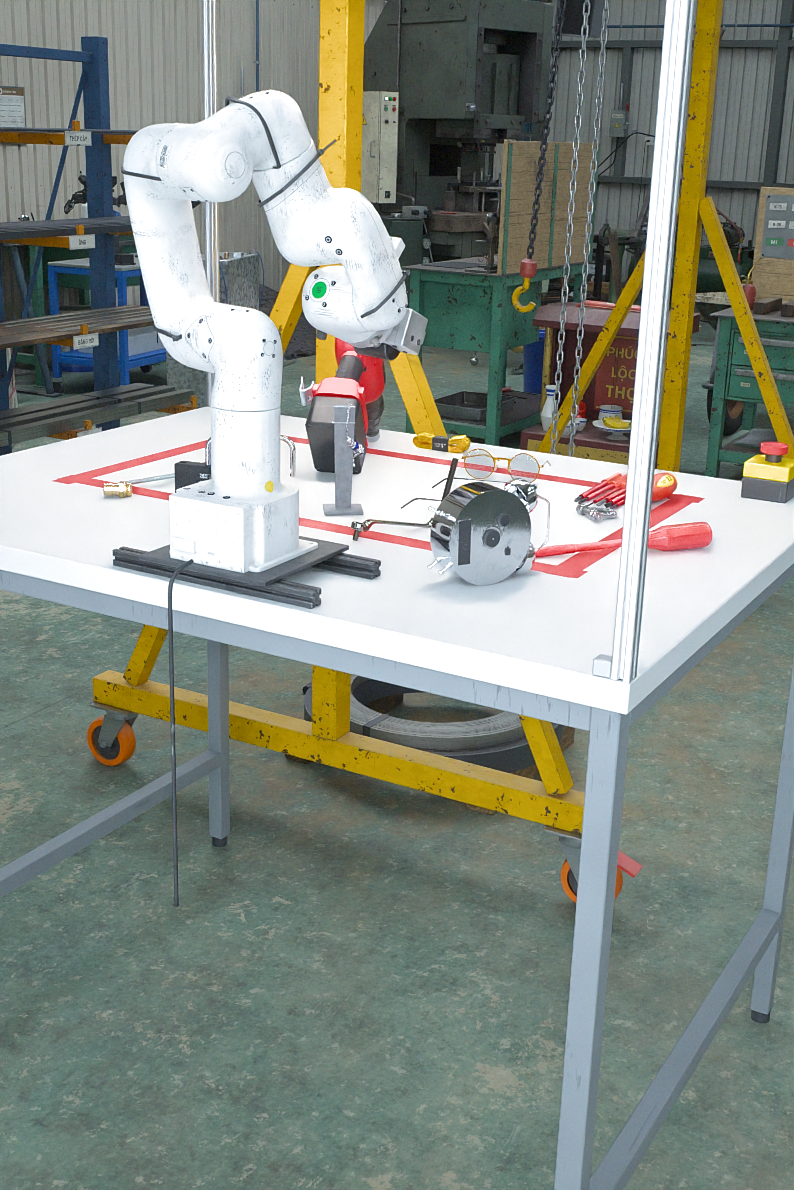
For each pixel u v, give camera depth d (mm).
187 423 2502
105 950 2534
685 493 2113
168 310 1621
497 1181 2003
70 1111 2118
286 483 1674
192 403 5887
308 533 1842
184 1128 2089
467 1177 2009
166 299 1618
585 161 6635
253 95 1514
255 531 1583
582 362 6512
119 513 1909
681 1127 2124
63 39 8411
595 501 2035
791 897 2784
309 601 1549
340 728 2908
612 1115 2146
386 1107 2148
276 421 1605
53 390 7659
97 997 2397
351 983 2458
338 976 2477
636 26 13347
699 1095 2197
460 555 1618
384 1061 2254
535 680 1416
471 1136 2091
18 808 3048
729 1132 2117
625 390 6444
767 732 3562
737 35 13064
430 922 2656
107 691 3183
